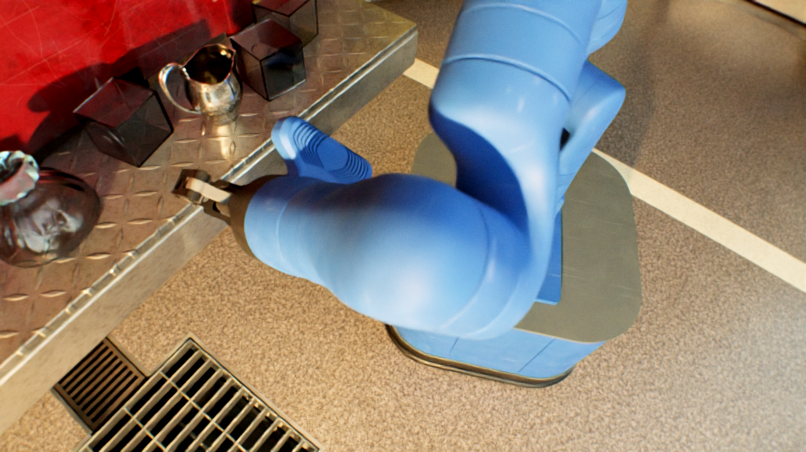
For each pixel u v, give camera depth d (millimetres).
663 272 1167
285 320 1031
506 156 214
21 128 556
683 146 1446
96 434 865
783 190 1369
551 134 206
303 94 698
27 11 490
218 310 1033
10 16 477
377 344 1013
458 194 196
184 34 696
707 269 1181
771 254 1223
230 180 613
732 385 1003
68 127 613
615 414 955
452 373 987
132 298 561
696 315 1101
